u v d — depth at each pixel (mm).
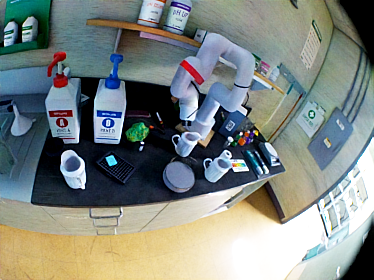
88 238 993
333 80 675
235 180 620
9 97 606
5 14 273
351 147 490
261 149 872
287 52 744
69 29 517
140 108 815
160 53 730
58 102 389
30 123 522
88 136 582
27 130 498
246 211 1529
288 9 427
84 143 552
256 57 607
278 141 1756
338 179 665
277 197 1663
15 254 616
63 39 545
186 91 523
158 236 1159
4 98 588
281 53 758
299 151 1379
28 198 339
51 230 723
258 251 1131
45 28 455
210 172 562
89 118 657
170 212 699
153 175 537
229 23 610
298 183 1338
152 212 627
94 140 553
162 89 886
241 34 664
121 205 431
